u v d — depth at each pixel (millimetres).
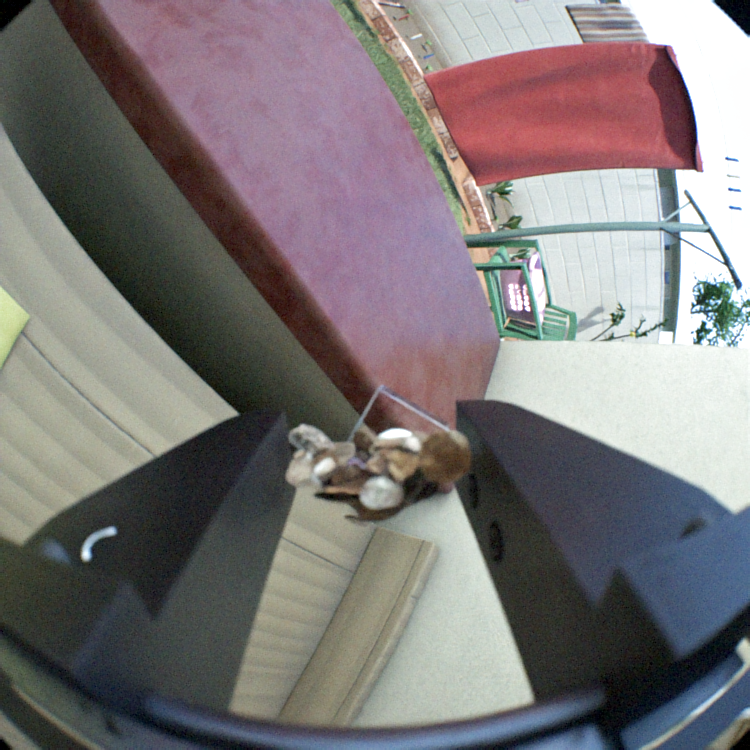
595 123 1050
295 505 237
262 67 131
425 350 267
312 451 92
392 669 230
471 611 240
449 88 1228
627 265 3018
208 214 148
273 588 220
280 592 224
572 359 347
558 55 846
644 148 988
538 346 382
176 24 82
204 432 81
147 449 156
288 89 147
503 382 376
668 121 800
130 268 256
